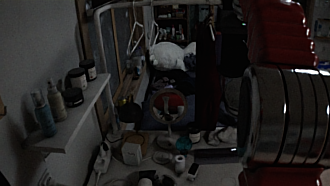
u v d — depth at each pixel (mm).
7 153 496
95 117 1151
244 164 197
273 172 183
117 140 1187
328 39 3602
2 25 471
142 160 1053
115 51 1855
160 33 3916
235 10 527
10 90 519
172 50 2871
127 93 2064
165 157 1055
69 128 614
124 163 1044
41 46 660
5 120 497
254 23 251
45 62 689
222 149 1031
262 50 214
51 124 572
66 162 821
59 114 633
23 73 574
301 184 178
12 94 527
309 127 158
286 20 231
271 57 209
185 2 1021
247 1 302
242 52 675
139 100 2385
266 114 166
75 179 887
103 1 1065
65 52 826
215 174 953
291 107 163
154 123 1907
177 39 3840
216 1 1005
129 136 1191
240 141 213
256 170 192
